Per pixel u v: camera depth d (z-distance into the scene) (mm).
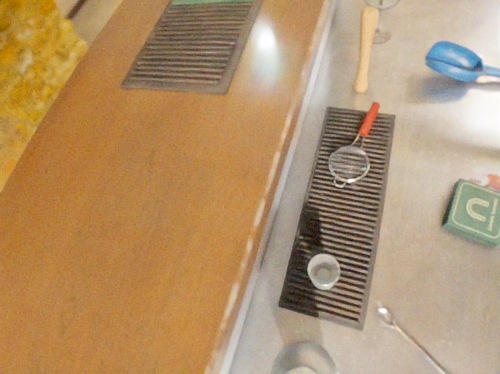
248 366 502
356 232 545
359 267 524
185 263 347
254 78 439
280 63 440
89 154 450
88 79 528
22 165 478
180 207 378
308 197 596
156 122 446
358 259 530
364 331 486
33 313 362
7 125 1792
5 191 463
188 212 373
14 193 456
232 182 377
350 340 485
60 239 399
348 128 634
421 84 651
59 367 327
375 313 493
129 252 368
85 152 454
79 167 444
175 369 302
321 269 499
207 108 435
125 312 338
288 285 538
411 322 475
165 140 428
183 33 510
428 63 616
